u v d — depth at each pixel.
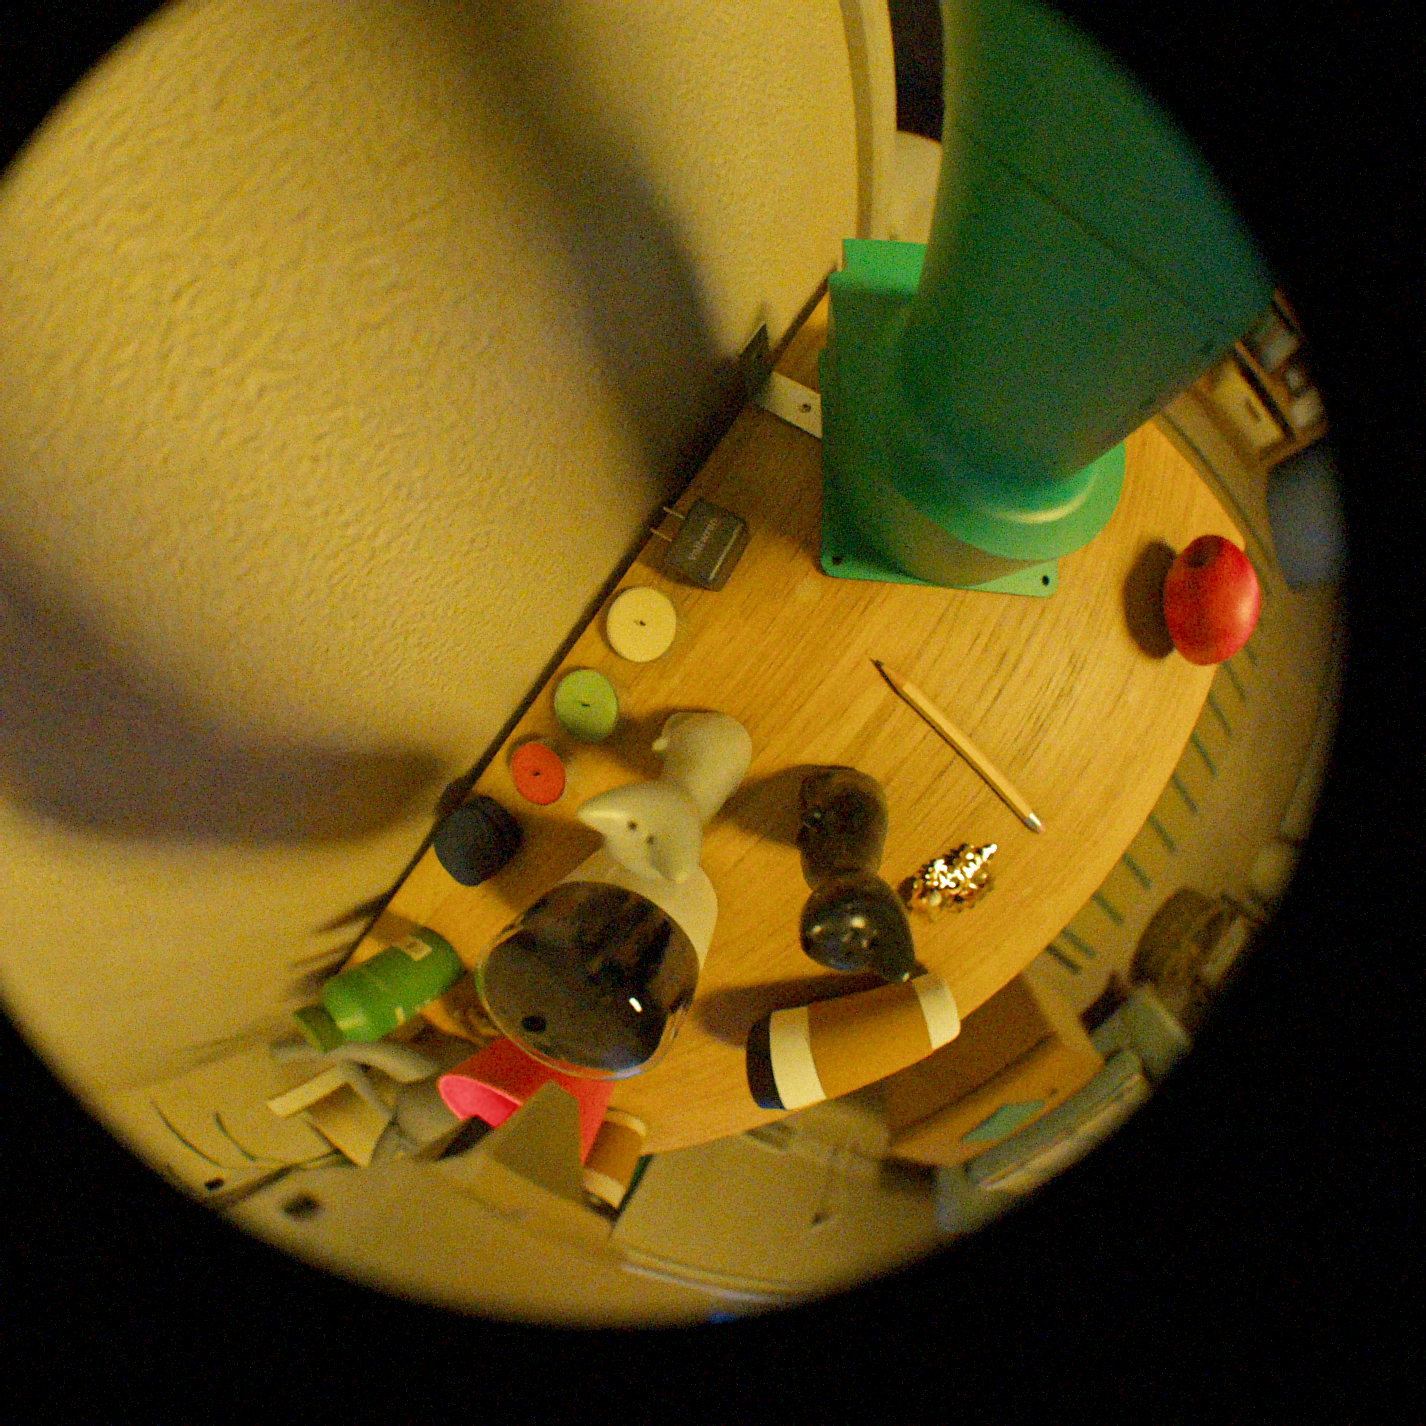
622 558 0.264
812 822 0.146
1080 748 0.122
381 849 0.252
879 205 0.183
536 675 0.273
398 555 0.130
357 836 0.215
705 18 0.051
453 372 0.105
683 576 0.219
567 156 0.077
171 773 0.089
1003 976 0.110
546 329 0.117
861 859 0.112
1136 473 0.115
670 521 0.225
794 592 0.196
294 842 0.165
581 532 0.209
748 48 0.066
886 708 0.172
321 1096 0.125
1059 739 0.129
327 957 0.309
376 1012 0.166
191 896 0.112
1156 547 0.107
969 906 0.129
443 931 0.258
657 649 0.208
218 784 0.109
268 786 0.133
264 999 0.243
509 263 0.093
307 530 0.098
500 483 0.147
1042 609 0.142
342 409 0.087
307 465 0.088
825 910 0.083
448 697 0.207
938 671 0.164
